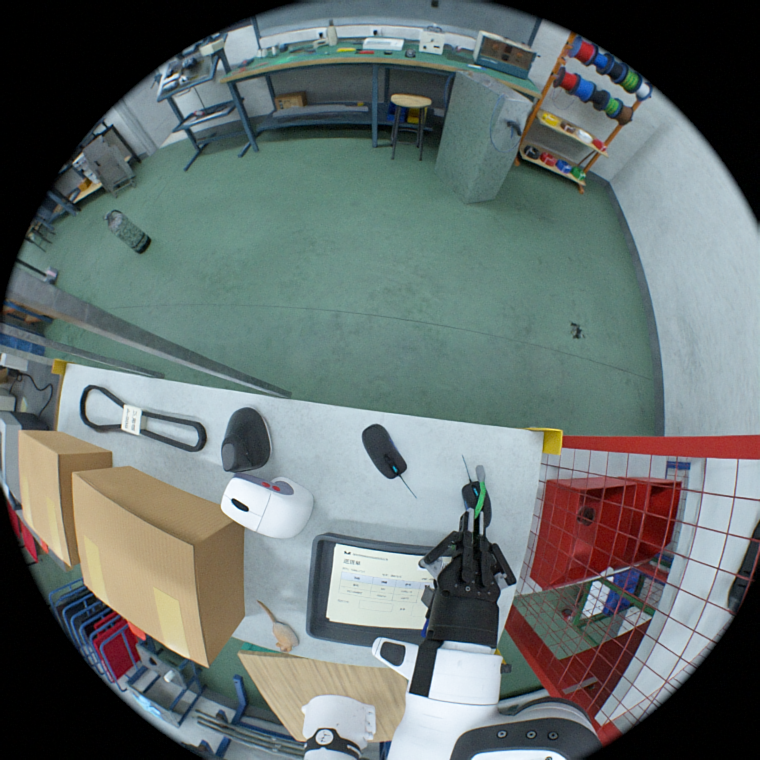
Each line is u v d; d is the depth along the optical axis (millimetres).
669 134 662
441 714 102
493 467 361
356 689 336
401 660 160
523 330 1386
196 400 343
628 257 1586
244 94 1157
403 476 351
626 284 1532
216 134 1514
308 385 1271
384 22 629
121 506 195
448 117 1022
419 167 1514
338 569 323
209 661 179
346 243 1383
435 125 1627
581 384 1376
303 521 291
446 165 1363
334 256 1367
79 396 317
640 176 1197
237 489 251
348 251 1377
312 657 301
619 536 542
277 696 315
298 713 310
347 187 1446
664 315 1308
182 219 1354
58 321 1163
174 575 191
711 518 170
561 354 1388
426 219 1442
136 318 1241
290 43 741
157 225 1339
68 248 1254
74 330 1177
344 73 1120
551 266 1470
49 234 1250
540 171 1633
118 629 737
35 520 155
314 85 1218
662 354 1352
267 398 352
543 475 667
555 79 744
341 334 1313
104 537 183
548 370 1368
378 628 314
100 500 190
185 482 326
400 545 324
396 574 327
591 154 1341
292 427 349
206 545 224
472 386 1324
